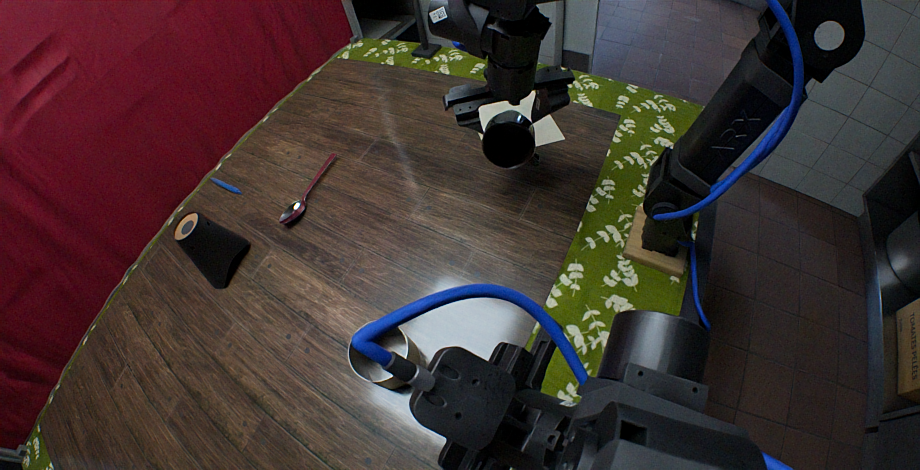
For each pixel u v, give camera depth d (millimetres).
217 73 665
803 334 982
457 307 489
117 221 551
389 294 511
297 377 450
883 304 833
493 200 586
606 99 708
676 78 1834
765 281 1121
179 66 579
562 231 539
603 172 599
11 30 262
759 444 824
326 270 545
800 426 818
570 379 420
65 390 437
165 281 567
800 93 194
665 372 162
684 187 371
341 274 538
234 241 548
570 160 617
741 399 916
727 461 90
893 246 895
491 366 186
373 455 386
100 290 540
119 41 444
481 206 582
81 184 461
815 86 960
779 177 1329
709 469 80
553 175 602
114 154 511
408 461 379
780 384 911
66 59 367
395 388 429
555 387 417
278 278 546
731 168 1432
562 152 630
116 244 557
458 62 843
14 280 359
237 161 737
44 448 365
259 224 617
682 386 151
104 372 461
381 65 876
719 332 1052
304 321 498
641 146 624
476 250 537
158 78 548
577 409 160
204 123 682
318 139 734
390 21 1593
